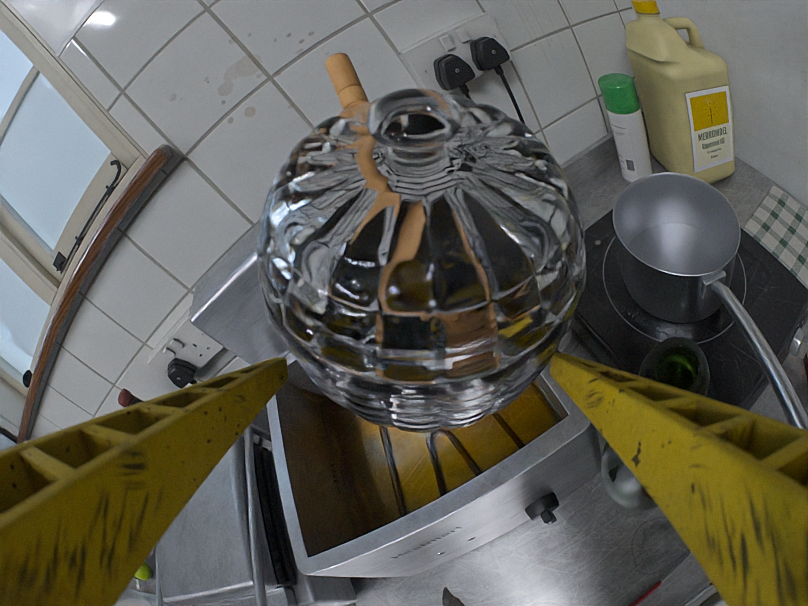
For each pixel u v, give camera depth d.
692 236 0.361
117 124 0.315
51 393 0.488
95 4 0.170
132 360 0.543
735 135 0.397
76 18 0.170
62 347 0.454
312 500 0.325
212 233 0.474
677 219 0.378
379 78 0.417
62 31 0.169
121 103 0.295
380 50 0.390
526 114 0.513
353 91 0.104
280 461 0.335
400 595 0.377
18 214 0.368
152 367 0.537
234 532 0.343
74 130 0.361
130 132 0.329
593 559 0.298
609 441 0.066
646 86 0.402
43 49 0.202
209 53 0.312
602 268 0.423
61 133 0.346
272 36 0.331
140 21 0.229
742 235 0.317
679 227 0.378
